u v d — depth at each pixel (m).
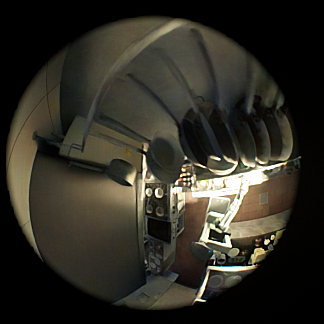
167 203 1.493
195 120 0.219
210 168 0.595
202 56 0.117
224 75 0.159
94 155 0.456
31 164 0.128
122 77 0.232
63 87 0.158
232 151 0.168
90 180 0.412
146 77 0.246
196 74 0.206
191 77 0.226
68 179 0.306
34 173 0.143
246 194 1.064
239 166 0.446
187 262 1.295
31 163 0.128
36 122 0.106
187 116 0.453
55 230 0.151
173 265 1.479
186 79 0.242
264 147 0.111
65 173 0.298
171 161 0.429
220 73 0.159
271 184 0.613
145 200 1.820
